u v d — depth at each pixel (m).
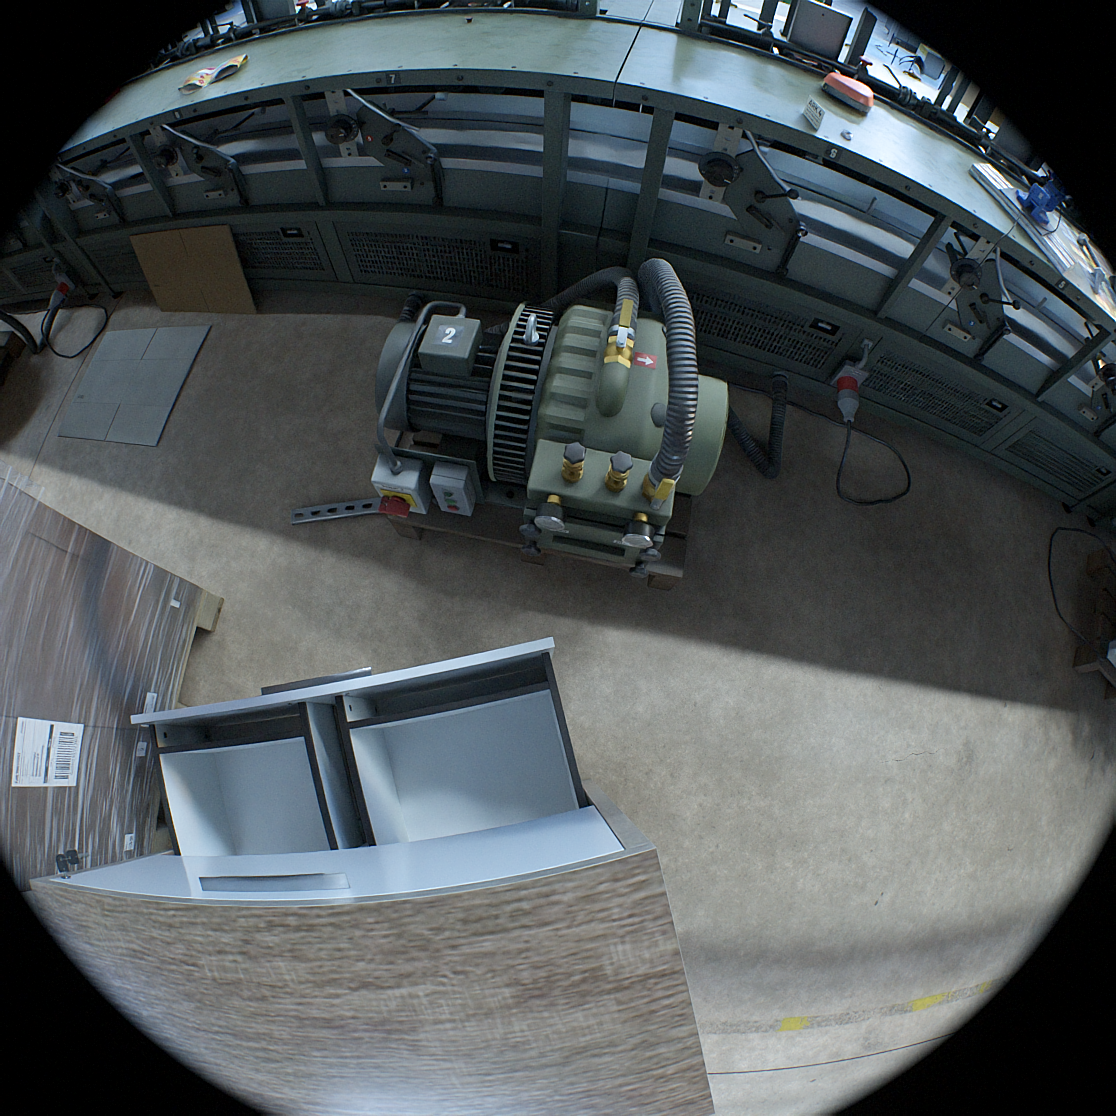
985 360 1.177
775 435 1.497
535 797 1.205
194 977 0.459
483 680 1.282
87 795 0.820
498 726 1.252
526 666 1.226
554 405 0.968
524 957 0.504
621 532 0.989
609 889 0.531
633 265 1.289
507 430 1.020
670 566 1.295
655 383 0.964
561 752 1.237
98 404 1.569
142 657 1.045
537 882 0.533
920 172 0.758
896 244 1.155
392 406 1.090
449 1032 0.467
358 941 0.501
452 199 1.249
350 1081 0.429
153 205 1.280
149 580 1.036
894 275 1.096
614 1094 0.438
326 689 0.959
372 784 1.039
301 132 1.015
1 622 0.593
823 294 1.215
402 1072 0.442
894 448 1.558
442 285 1.542
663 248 1.232
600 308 1.045
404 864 0.699
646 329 1.000
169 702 1.179
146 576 1.022
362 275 1.545
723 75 0.814
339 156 1.151
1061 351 1.091
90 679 0.849
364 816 0.944
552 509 0.932
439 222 1.281
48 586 0.716
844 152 0.761
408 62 0.806
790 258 1.147
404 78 0.818
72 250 1.421
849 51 0.846
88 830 0.817
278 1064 0.426
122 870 0.648
